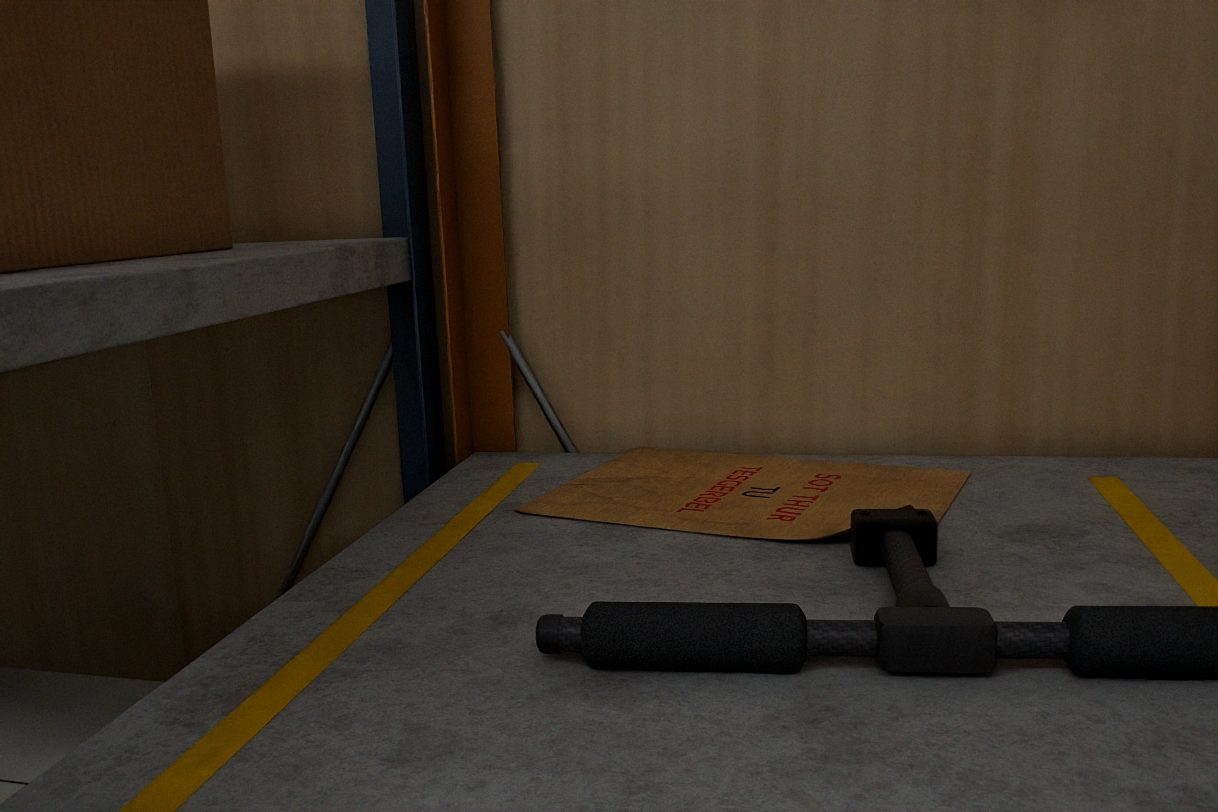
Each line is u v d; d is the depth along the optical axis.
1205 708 0.372
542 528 0.611
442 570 0.548
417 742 0.373
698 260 0.761
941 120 0.710
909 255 0.731
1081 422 0.730
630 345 0.783
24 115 0.511
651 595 0.502
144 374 0.869
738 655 0.408
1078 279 0.712
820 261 0.744
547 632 0.423
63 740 0.636
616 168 0.760
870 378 0.753
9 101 0.502
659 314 0.774
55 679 0.721
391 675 0.428
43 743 0.633
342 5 0.776
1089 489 0.641
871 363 0.750
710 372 0.775
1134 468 0.683
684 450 0.776
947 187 0.718
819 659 0.426
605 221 0.769
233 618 0.897
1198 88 0.675
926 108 0.710
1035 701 0.384
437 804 0.334
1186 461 0.694
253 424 0.858
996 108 0.702
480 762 0.358
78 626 0.931
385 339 0.820
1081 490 0.640
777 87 0.727
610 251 0.772
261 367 0.846
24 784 0.587
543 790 0.340
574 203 0.770
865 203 0.730
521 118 0.766
